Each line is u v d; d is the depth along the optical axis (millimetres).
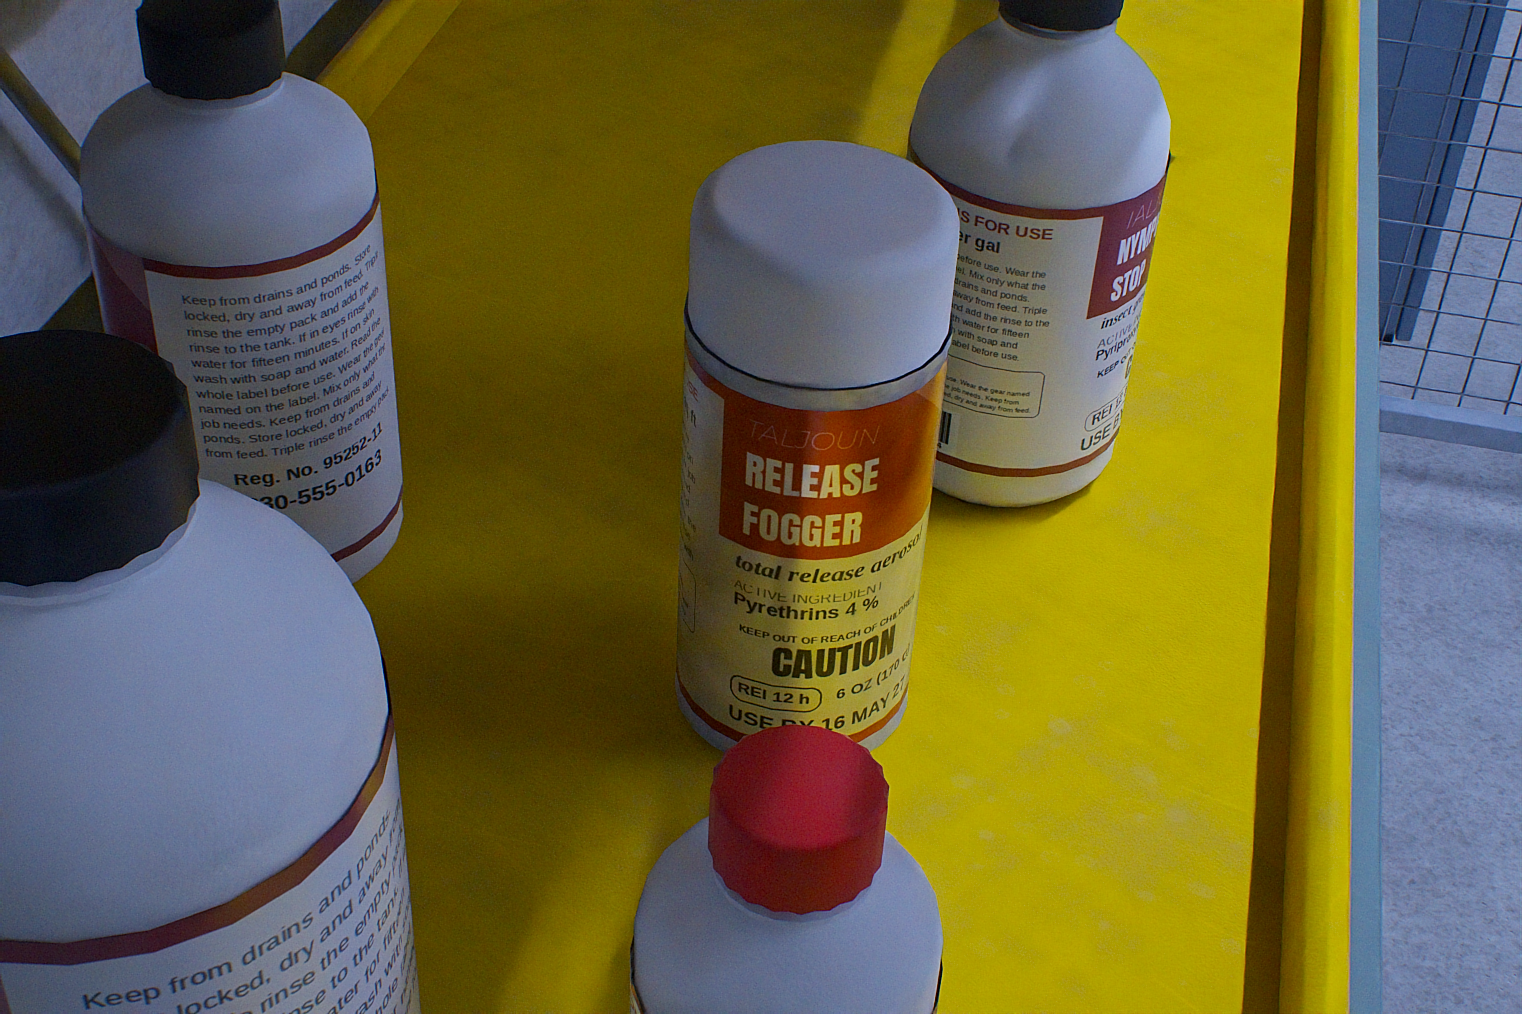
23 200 667
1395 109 2251
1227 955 518
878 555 520
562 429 672
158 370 311
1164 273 763
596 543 629
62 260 699
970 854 540
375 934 356
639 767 558
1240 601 623
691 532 532
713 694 554
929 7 925
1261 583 630
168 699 308
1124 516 652
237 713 313
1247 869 541
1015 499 642
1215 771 567
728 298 478
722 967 371
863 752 374
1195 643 607
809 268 465
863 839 361
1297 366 721
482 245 755
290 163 519
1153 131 582
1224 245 780
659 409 683
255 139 519
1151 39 911
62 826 301
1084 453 638
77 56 685
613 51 878
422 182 788
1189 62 896
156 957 315
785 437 491
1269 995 509
